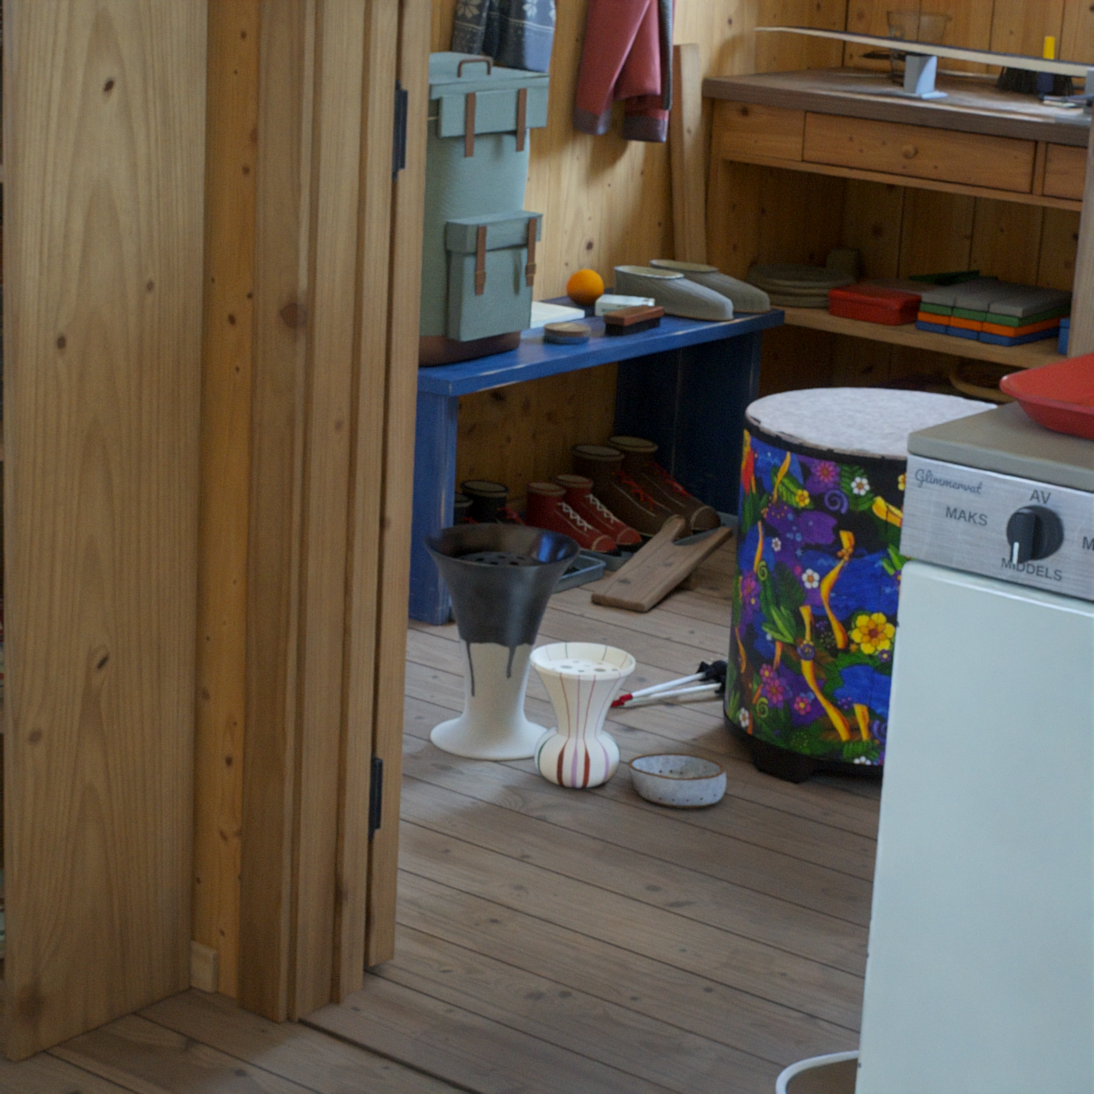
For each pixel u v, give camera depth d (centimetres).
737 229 585.6
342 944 328.3
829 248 616.9
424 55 311.7
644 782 401.1
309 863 322.1
